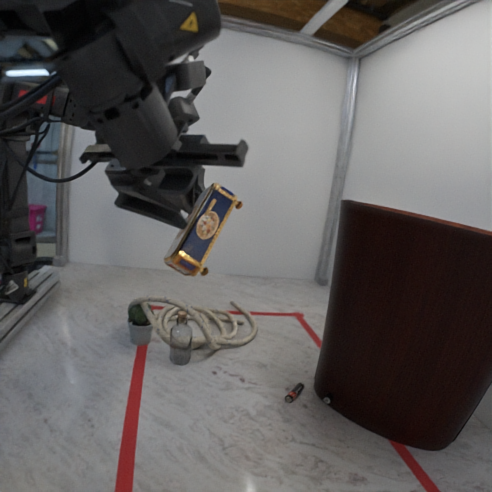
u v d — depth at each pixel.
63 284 0.765
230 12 1.417
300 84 0.932
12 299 0.536
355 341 0.408
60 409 0.361
